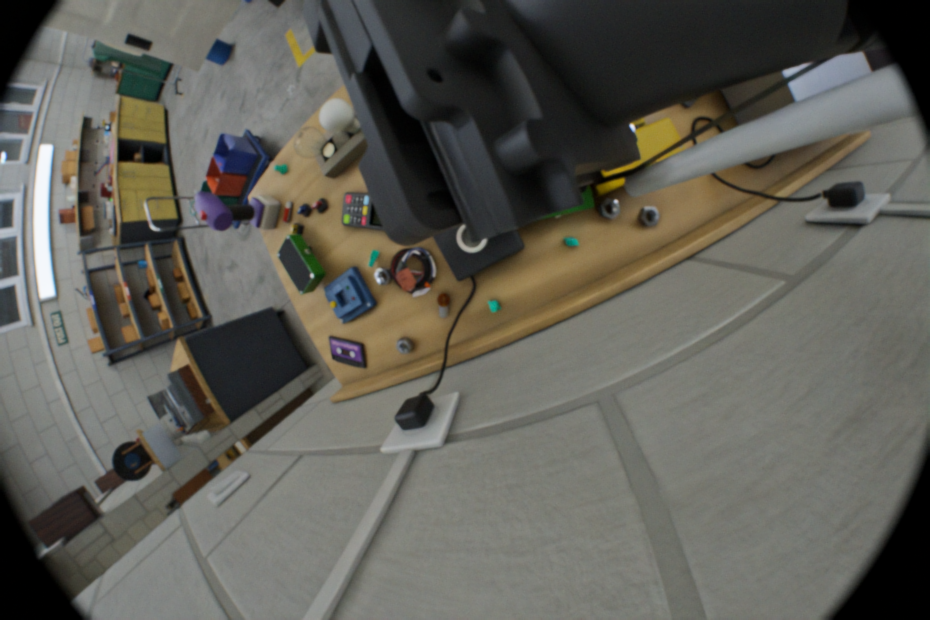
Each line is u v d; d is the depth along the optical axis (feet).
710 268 0.672
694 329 0.502
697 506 0.180
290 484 0.736
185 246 7.061
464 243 1.086
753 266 0.498
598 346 0.740
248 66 4.251
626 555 0.183
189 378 3.020
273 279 5.675
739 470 0.173
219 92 4.742
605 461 0.359
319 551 0.373
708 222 0.882
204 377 3.253
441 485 0.507
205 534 0.449
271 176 1.484
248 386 4.068
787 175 0.618
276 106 4.386
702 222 0.917
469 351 1.210
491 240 1.113
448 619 0.183
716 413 0.281
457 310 1.382
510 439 0.566
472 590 0.226
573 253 1.154
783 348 0.247
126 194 4.180
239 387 3.867
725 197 0.836
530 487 0.395
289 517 0.526
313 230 1.494
